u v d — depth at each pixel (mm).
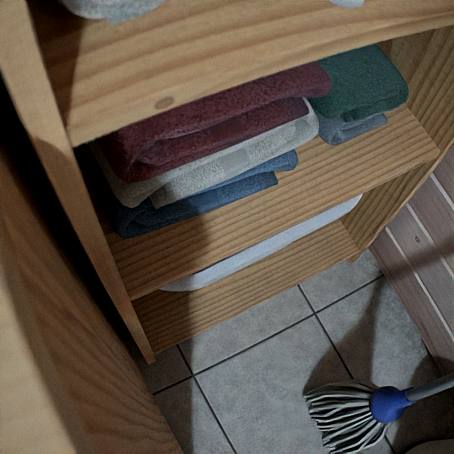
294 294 1107
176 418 971
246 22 305
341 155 675
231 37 298
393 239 1042
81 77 276
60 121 246
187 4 310
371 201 949
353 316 1094
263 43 298
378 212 941
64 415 139
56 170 281
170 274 584
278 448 958
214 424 972
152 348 953
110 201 565
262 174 621
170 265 589
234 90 461
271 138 559
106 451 173
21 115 226
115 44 289
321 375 1032
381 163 675
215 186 576
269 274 1038
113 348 521
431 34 600
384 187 886
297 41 302
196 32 298
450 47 579
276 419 985
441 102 649
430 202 865
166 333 969
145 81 278
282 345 1056
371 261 1155
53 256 338
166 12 305
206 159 509
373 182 661
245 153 551
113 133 438
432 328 1017
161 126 428
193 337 1049
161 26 299
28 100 219
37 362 141
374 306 1108
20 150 415
